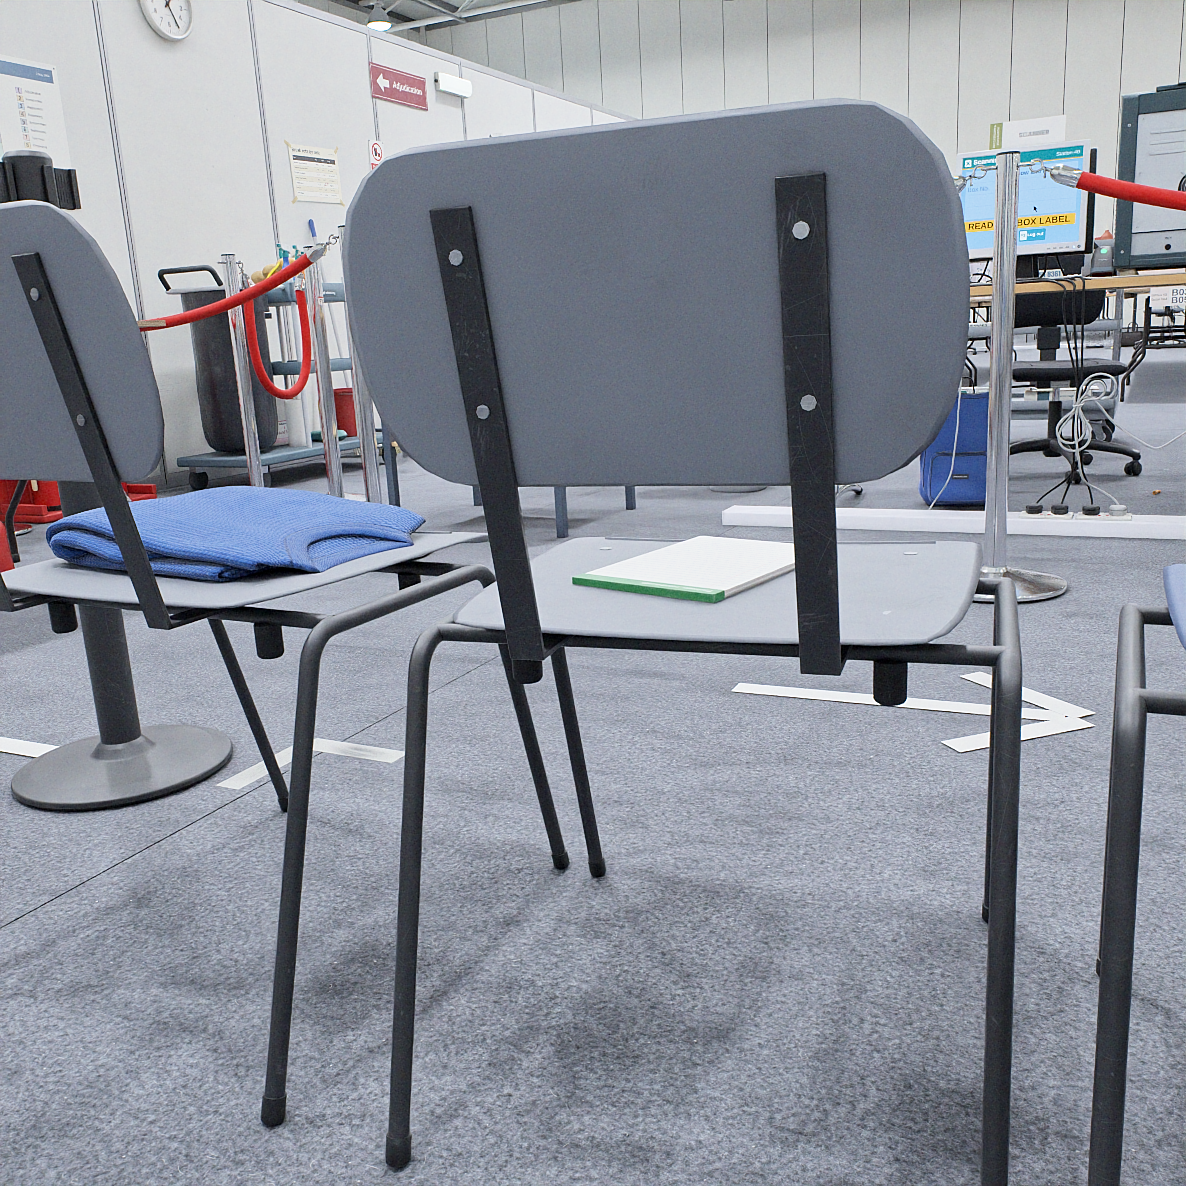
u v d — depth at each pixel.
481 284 0.717
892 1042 1.051
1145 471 4.394
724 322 0.683
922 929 1.240
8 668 2.480
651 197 0.663
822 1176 0.893
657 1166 0.913
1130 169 3.047
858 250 0.640
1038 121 3.281
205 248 5.671
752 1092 0.994
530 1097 1.003
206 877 1.452
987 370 11.722
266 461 5.176
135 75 5.227
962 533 3.388
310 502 1.291
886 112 0.605
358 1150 0.949
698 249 0.668
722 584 0.931
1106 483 4.160
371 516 1.241
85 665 2.471
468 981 1.188
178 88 5.458
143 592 0.981
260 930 1.314
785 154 0.629
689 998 1.137
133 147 5.240
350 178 6.649
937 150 0.607
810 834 1.481
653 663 2.261
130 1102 1.025
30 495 4.803
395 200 0.713
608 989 1.160
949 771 1.658
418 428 0.785
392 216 0.719
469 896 1.367
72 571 1.169
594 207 0.676
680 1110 0.976
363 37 6.681
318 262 3.951
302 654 0.985
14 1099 1.038
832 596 0.740
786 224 0.641
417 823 0.930
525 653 0.840
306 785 0.985
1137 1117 0.938
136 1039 1.119
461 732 1.930
